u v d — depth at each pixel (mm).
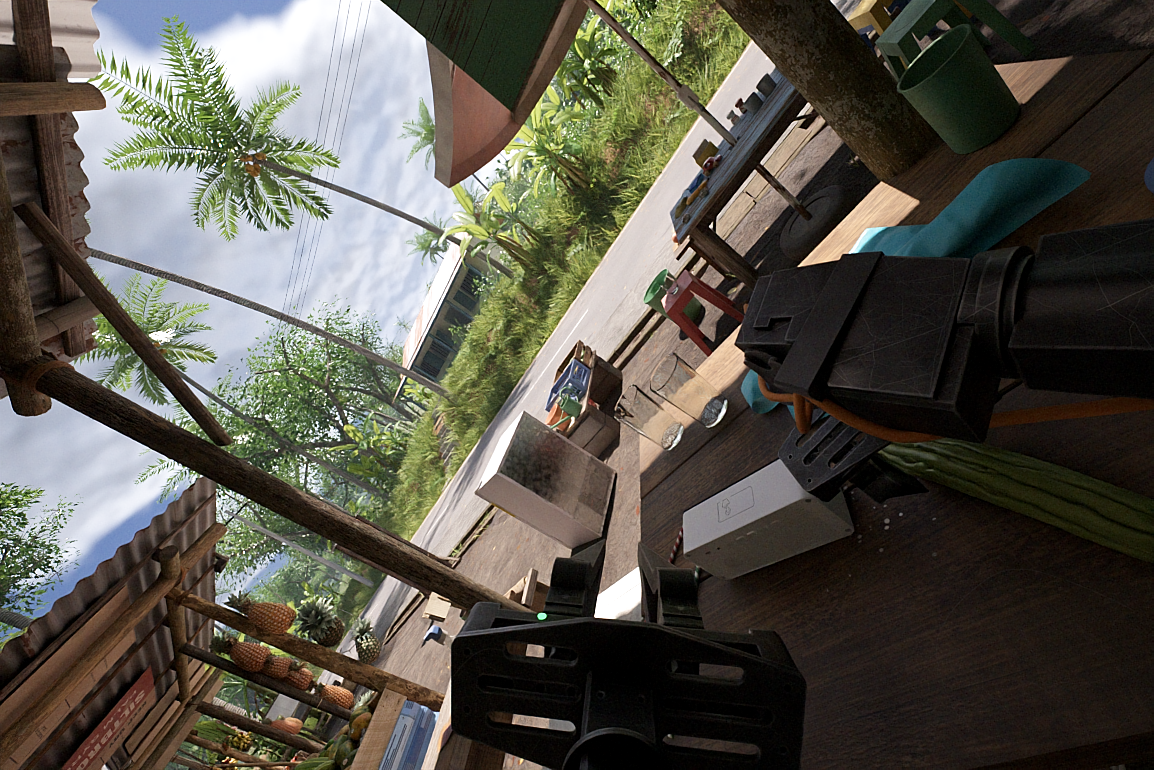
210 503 2283
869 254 179
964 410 137
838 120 526
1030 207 350
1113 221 296
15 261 850
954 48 428
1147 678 188
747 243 2993
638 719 138
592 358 3768
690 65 9253
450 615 4933
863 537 339
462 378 15250
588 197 10872
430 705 2330
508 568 3931
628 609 885
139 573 1934
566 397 3271
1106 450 240
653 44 10248
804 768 291
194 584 2514
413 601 7855
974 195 355
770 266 2515
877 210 541
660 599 192
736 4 479
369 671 2272
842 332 175
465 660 165
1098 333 113
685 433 678
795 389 178
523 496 2507
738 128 2136
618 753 124
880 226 520
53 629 1570
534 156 9817
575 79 13176
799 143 2963
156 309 18550
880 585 310
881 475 276
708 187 2050
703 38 9087
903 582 297
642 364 3622
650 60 1906
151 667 2568
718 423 610
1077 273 122
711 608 441
